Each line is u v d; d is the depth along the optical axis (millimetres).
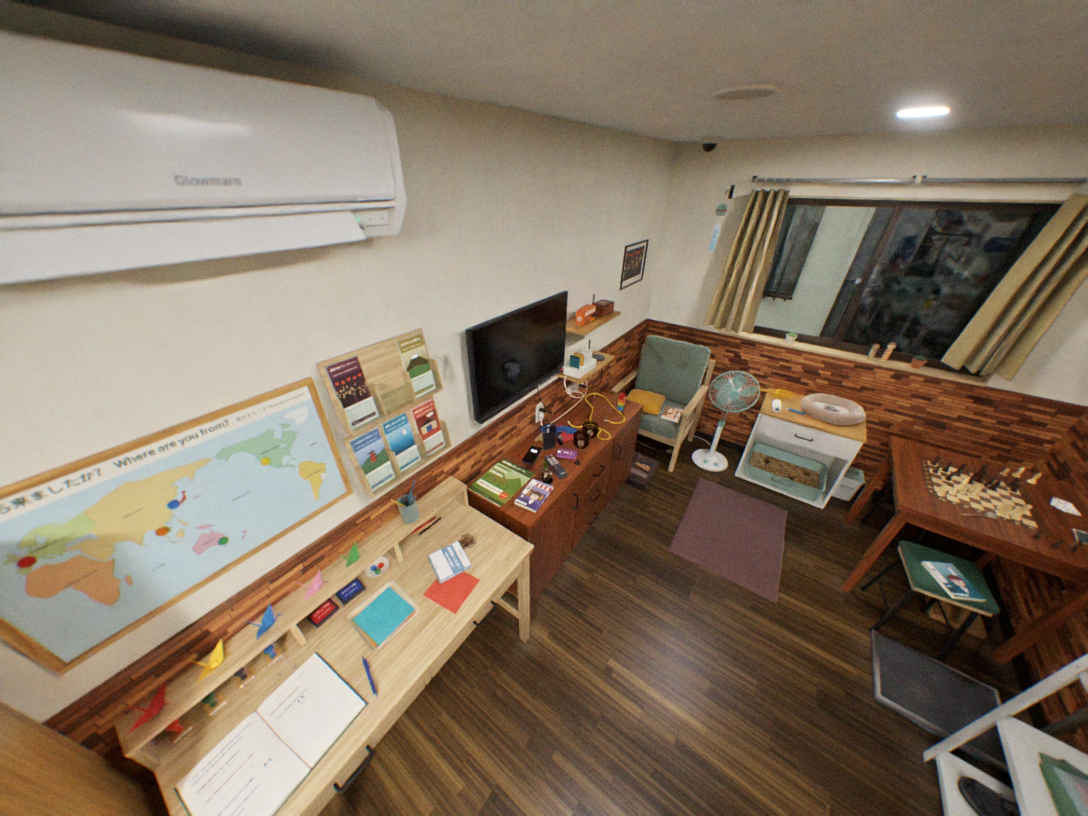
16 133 471
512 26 606
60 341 686
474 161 1283
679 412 3005
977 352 2173
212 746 1008
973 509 1781
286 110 676
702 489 2875
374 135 803
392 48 717
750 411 3076
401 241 1160
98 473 777
